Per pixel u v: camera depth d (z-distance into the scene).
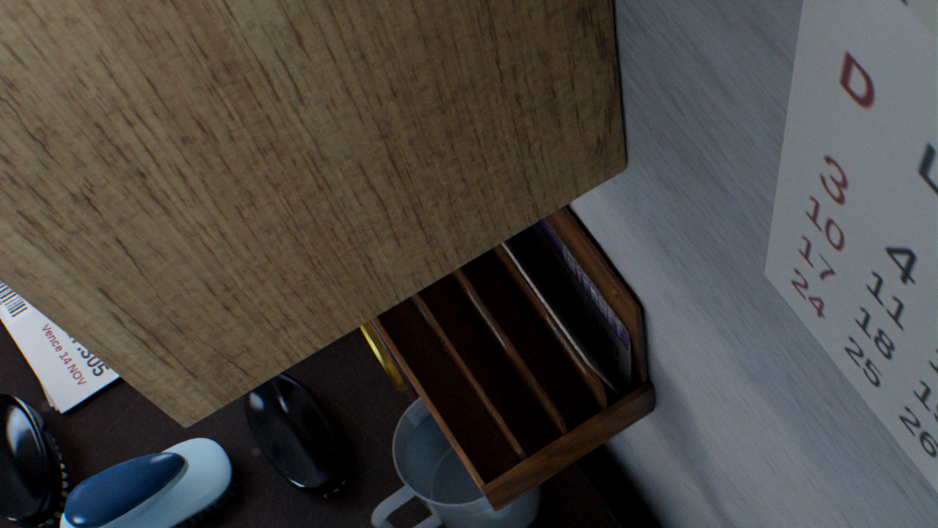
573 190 0.495
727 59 0.350
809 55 0.297
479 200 0.457
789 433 0.525
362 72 0.358
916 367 0.350
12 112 0.294
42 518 0.996
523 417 0.767
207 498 1.001
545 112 0.435
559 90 0.429
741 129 0.372
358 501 1.034
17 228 0.326
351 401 1.068
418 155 0.410
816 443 0.496
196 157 0.345
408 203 0.430
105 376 1.070
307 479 0.996
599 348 0.773
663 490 0.964
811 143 0.326
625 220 0.568
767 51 0.323
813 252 0.370
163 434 1.057
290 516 1.029
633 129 0.473
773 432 0.548
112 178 0.332
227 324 0.423
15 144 0.302
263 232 0.393
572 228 0.657
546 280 0.804
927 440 0.375
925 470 0.392
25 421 1.014
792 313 0.429
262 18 0.318
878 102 0.279
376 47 0.353
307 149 0.372
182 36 0.306
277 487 1.039
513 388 0.775
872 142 0.294
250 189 0.371
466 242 0.477
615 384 0.770
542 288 0.746
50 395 1.063
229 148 0.351
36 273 0.345
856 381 0.402
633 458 1.014
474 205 0.458
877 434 0.422
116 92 0.308
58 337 1.084
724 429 0.636
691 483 0.826
